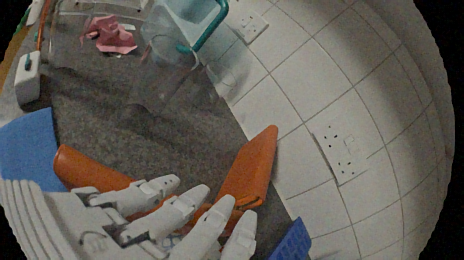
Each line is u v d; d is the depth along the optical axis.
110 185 0.099
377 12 0.174
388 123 0.228
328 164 0.332
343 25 0.254
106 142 0.207
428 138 0.143
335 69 0.295
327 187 0.335
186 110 0.360
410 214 0.164
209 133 0.369
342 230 0.302
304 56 0.336
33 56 0.102
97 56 0.260
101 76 0.249
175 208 0.080
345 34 0.258
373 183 0.257
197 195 0.104
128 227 0.050
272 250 0.271
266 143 0.298
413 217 0.153
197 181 0.282
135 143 0.241
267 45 0.390
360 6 0.205
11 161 0.066
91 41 0.262
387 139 0.232
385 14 0.149
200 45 0.327
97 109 0.218
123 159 0.214
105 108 0.230
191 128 0.341
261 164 0.250
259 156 0.273
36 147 0.112
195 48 0.331
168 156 0.271
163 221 0.066
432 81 0.097
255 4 0.385
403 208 0.187
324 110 0.327
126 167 0.211
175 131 0.310
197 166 0.300
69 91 0.189
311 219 0.361
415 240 0.113
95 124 0.205
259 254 0.267
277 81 0.391
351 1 0.216
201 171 0.299
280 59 0.376
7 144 0.064
